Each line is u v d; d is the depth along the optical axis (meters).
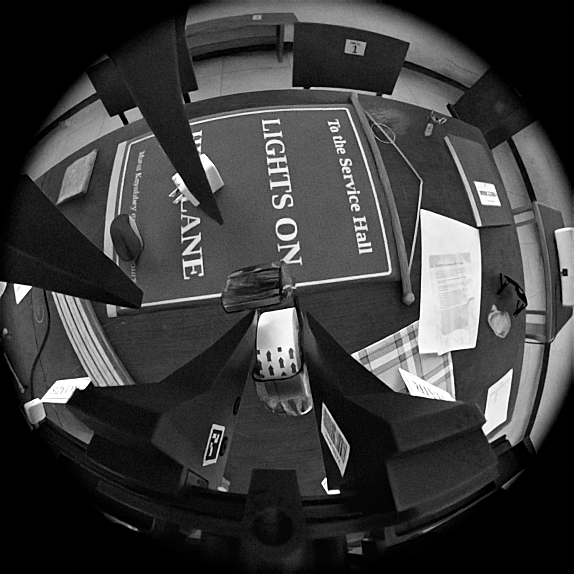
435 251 0.356
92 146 0.306
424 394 0.285
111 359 0.280
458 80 1.207
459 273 0.359
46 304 0.264
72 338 0.265
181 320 0.316
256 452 0.315
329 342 0.076
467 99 1.004
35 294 0.280
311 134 0.345
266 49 1.133
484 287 0.367
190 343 0.316
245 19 0.697
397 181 0.356
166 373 0.309
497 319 0.368
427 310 0.346
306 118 0.346
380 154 0.356
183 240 0.320
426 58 1.059
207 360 0.060
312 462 0.322
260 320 0.110
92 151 0.298
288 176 0.337
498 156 1.316
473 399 0.357
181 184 0.256
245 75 1.118
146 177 0.317
